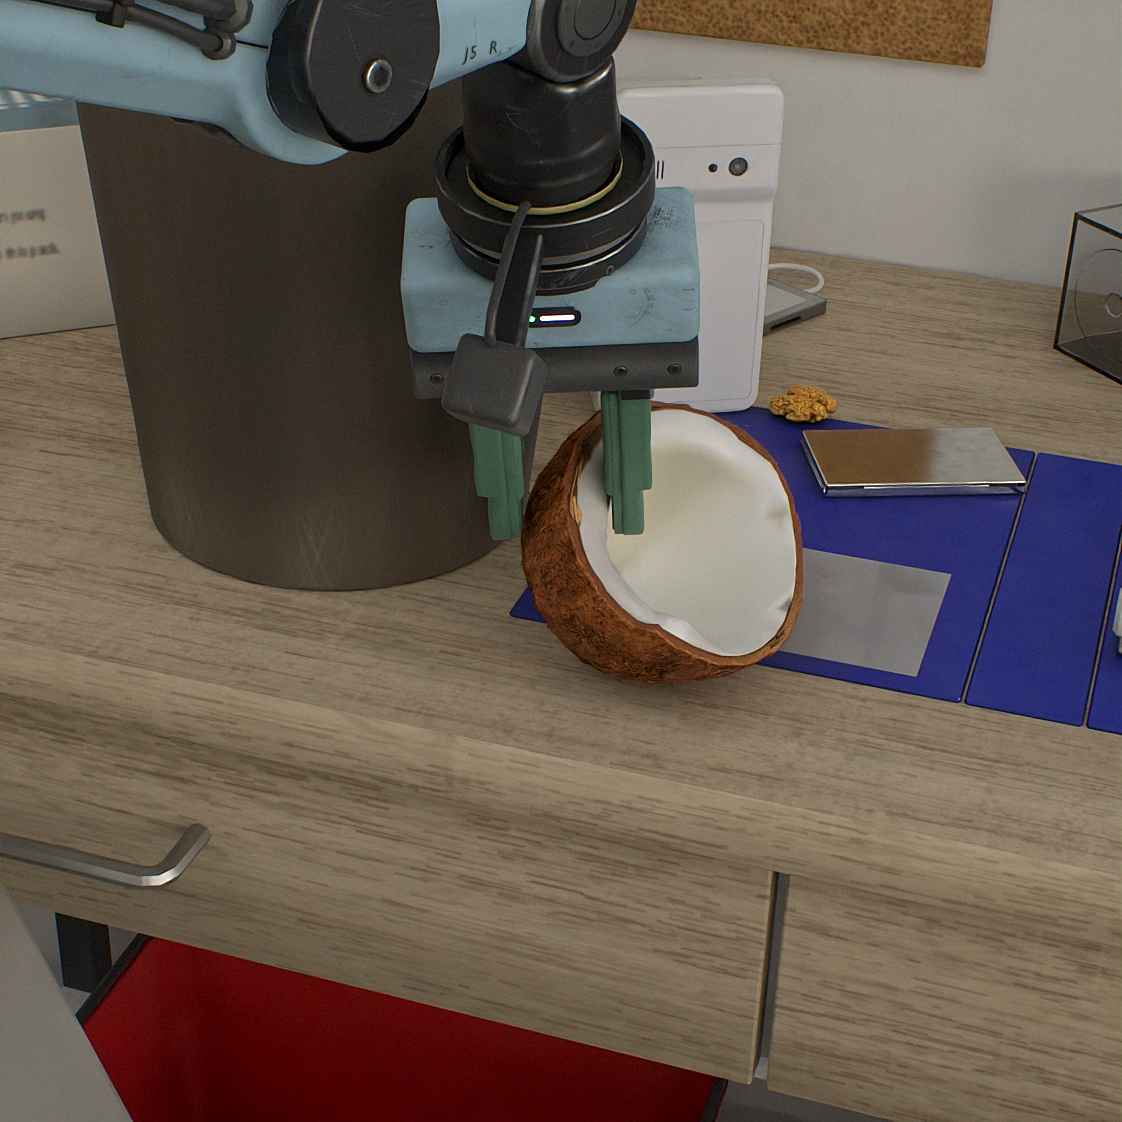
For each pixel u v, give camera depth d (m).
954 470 0.942
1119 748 0.765
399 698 0.781
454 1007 0.866
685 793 0.737
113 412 0.994
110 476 0.935
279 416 0.800
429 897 0.841
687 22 1.168
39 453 0.953
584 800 0.753
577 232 0.628
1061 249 1.169
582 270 0.643
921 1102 0.809
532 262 0.621
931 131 1.161
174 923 0.896
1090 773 0.750
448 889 0.836
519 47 0.580
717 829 0.740
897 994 0.788
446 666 0.802
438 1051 1.388
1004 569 0.877
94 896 0.904
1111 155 1.136
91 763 0.866
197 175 0.755
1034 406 1.029
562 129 0.613
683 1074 1.335
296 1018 1.414
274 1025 1.422
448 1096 1.400
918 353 1.084
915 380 1.053
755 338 0.987
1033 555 0.888
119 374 1.033
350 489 0.818
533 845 0.811
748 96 0.921
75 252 1.060
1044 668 0.808
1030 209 1.164
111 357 1.051
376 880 0.846
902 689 0.793
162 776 0.857
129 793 0.868
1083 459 0.972
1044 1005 0.768
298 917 0.870
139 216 0.788
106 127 0.783
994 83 1.138
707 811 0.738
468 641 0.818
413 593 0.850
